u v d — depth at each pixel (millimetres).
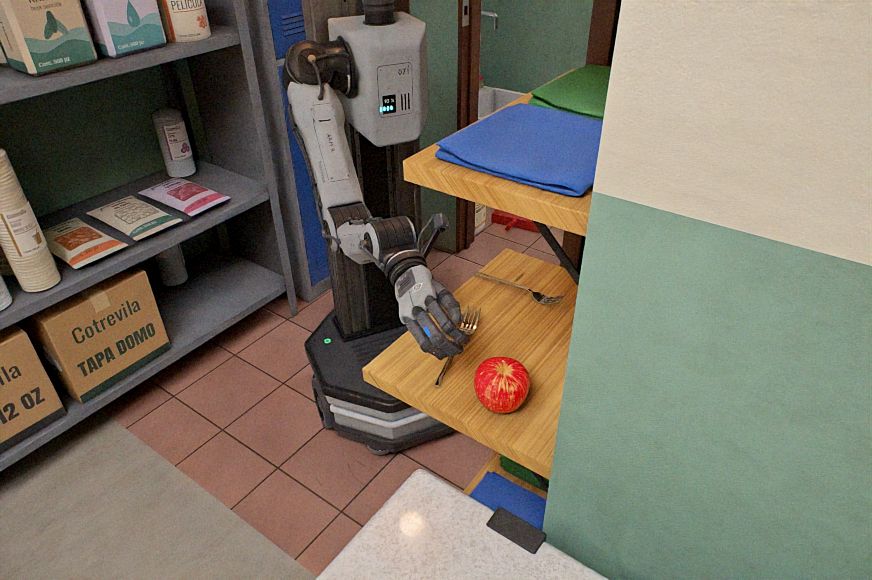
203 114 2252
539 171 635
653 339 595
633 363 623
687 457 640
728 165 477
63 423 1728
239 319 2143
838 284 471
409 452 1826
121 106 2026
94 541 1602
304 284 2393
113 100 1999
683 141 489
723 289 528
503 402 837
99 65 1498
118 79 1990
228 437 1882
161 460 1813
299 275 2384
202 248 2478
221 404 1996
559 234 2865
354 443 1856
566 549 843
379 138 1356
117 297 1760
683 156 495
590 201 606
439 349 846
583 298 622
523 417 867
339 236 1169
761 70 434
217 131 2251
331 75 1249
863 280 460
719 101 460
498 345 996
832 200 447
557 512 815
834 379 508
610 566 803
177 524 1639
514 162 655
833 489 557
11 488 1741
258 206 2325
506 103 3630
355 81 1265
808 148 440
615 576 806
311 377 2094
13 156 1819
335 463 1796
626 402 653
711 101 463
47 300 1577
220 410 1974
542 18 3325
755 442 582
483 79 3719
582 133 720
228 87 2089
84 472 1782
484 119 738
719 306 538
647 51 473
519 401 843
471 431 861
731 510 638
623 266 576
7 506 1693
